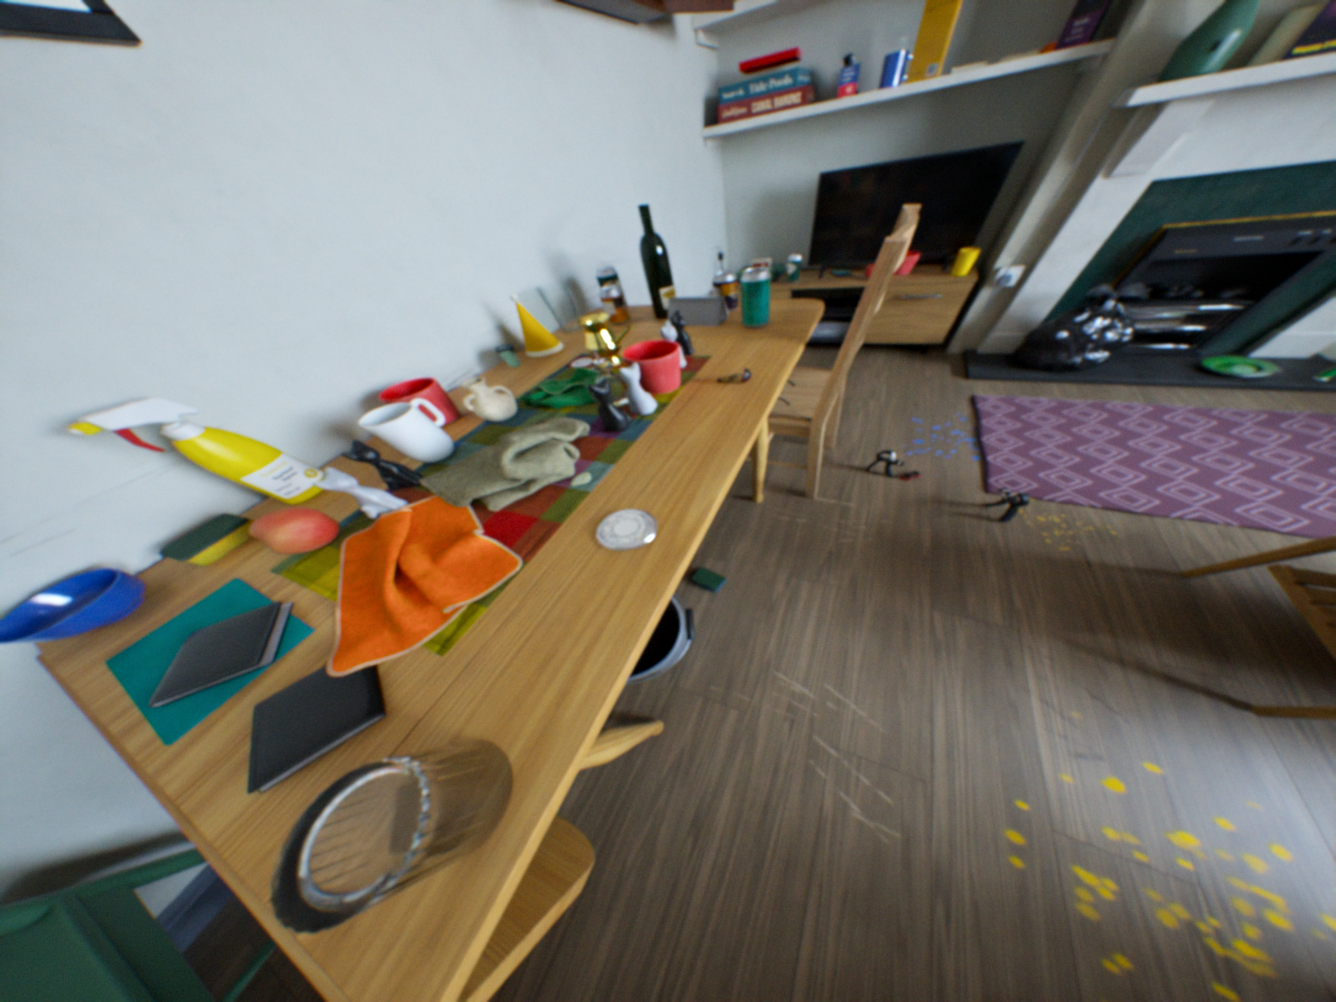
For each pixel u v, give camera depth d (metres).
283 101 0.520
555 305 1.073
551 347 0.913
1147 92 0.978
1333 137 1.014
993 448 1.344
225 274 0.516
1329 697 0.715
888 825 0.672
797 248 1.979
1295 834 0.598
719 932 0.607
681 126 1.385
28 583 0.447
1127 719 0.734
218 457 0.487
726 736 0.809
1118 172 1.177
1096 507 1.102
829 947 0.581
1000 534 1.086
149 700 0.355
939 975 0.548
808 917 0.606
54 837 0.518
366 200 0.630
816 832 0.678
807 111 1.364
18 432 0.416
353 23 0.560
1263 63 0.930
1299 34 0.884
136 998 0.385
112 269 0.440
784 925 0.603
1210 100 0.982
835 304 1.963
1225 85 0.934
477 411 0.657
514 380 0.833
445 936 0.216
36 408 0.421
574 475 0.532
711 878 0.654
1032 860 0.617
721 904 0.630
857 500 1.263
